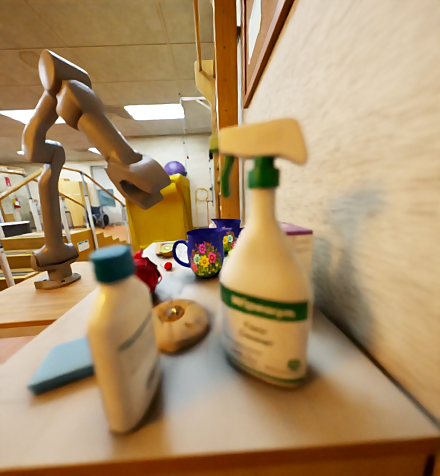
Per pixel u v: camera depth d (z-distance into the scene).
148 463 0.133
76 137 4.564
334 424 0.146
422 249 0.161
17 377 0.200
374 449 0.137
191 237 0.392
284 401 0.164
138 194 0.396
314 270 0.332
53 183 0.491
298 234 0.251
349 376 0.183
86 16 1.641
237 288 0.173
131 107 3.246
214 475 0.144
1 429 0.154
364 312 0.226
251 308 0.168
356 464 0.146
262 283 0.160
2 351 1.140
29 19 1.642
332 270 0.282
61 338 0.256
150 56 2.129
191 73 2.452
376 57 0.193
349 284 0.249
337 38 0.247
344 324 0.263
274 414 0.155
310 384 0.178
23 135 0.421
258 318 0.166
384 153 0.190
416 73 0.158
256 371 0.181
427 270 0.158
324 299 0.307
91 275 0.648
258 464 0.137
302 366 0.167
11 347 1.170
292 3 0.360
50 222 0.521
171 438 0.143
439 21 0.141
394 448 0.137
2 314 0.436
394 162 0.181
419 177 0.160
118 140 0.349
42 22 1.670
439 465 0.157
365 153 0.213
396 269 0.184
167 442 0.140
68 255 0.592
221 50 0.823
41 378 0.181
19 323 0.405
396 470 0.150
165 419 0.155
